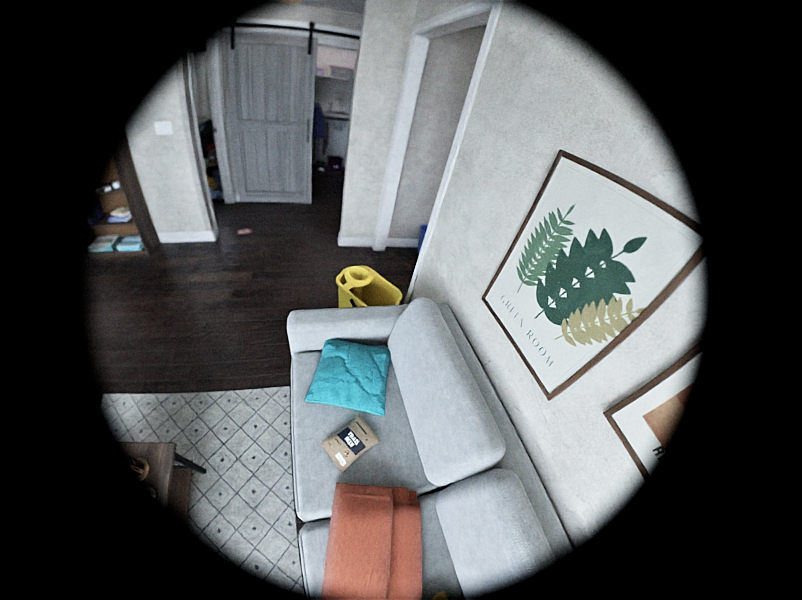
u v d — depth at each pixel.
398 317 1.389
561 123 0.658
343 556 0.617
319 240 2.911
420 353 1.057
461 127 1.145
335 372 1.128
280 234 2.859
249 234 2.747
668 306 0.437
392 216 2.839
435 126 2.251
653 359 0.466
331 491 0.852
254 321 1.885
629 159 0.490
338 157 4.997
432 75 1.923
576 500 0.616
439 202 1.407
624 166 0.505
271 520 1.001
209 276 2.136
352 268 1.859
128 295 1.758
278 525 0.992
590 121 0.569
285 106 2.655
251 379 1.538
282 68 2.362
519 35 0.733
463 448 0.761
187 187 2.104
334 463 0.933
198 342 1.635
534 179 0.790
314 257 2.647
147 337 1.545
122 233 2.120
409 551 0.686
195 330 1.699
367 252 2.907
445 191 1.365
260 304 2.024
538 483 0.714
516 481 0.656
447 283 1.392
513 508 0.588
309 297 2.197
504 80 0.853
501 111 0.897
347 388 1.094
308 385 1.164
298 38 2.180
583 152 0.608
